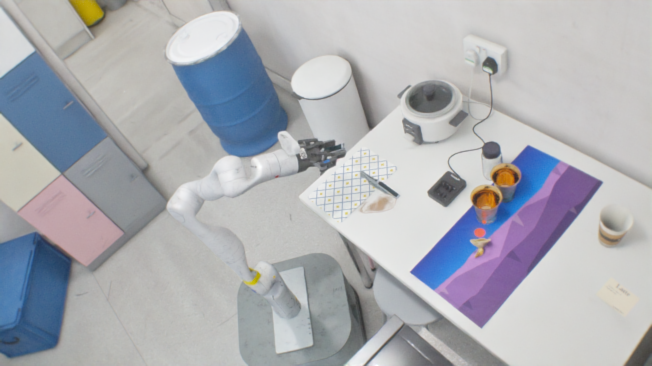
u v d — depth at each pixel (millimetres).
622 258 1253
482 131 1656
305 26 2421
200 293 2467
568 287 1253
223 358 2211
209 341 2284
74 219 2496
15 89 1989
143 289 2581
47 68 2044
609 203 1361
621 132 1328
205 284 2492
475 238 1422
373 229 1541
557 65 1354
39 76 2036
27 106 2061
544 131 1600
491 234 1415
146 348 2351
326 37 2336
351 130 2376
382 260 1466
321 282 1978
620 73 1194
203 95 2586
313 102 2210
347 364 883
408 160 1669
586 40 1211
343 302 1897
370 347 891
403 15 1757
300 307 1916
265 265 1692
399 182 1624
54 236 2459
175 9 3990
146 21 4519
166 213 2879
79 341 2483
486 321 1264
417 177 1616
